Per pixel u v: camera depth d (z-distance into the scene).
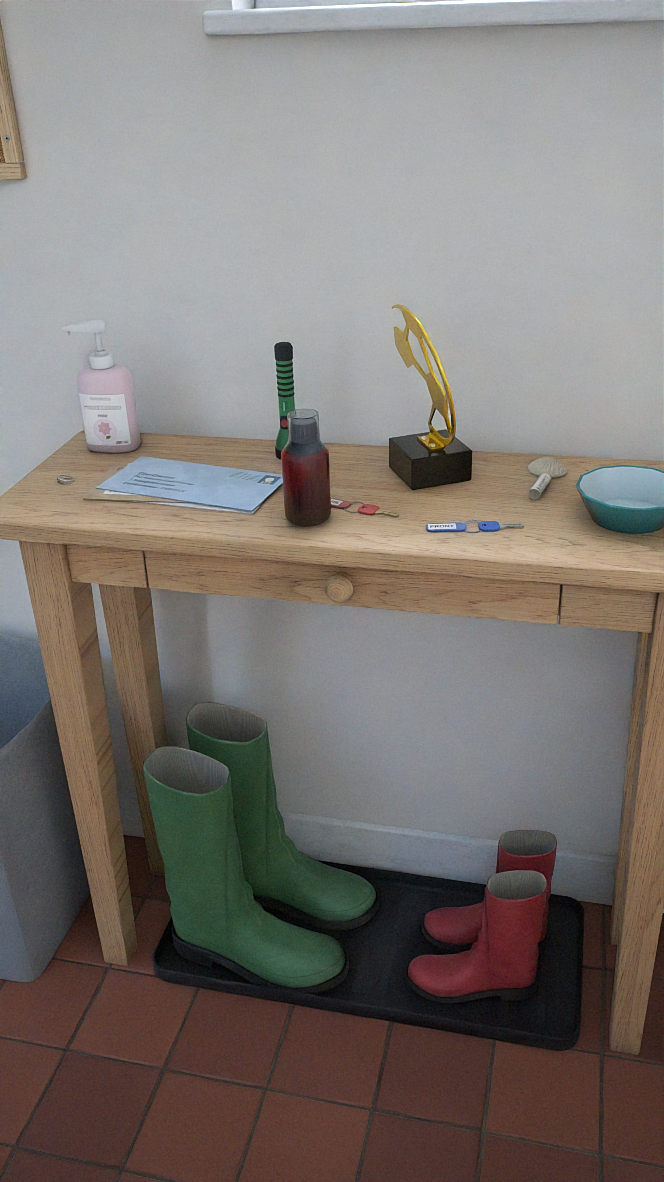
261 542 1.183
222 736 1.677
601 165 1.212
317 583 1.242
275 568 1.246
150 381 1.482
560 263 1.276
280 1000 1.591
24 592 1.723
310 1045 1.529
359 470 1.350
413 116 1.233
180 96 1.283
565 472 1.311
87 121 1.324
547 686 1.577
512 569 1.125
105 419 1.404
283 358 1.327
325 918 1.708
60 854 1.653
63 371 1.506
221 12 1.200
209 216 1.347
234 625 1.657
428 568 1.148
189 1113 1.442
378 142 1.256
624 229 1.240
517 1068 1.485
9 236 1.424
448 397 1.195
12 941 1.601
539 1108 1.431
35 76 1.312
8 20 1.286
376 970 1.639
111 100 1.305
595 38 1.152
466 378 1.373
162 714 1.697
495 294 1.312
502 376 1.361
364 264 1.331
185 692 1.748
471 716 1.637
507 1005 1.573
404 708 1.659
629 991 1.440
